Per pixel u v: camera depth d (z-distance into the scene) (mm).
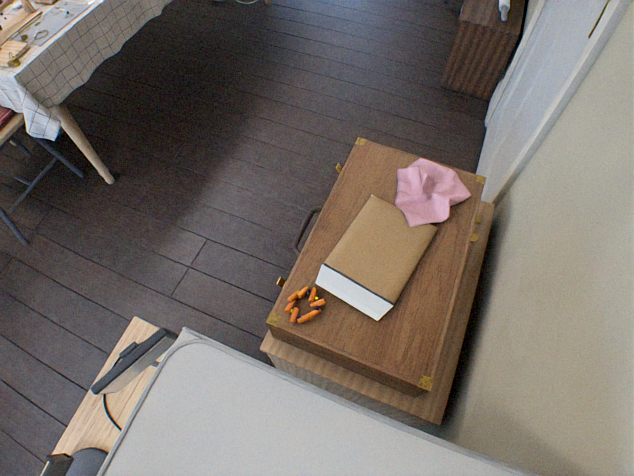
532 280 640
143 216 1687
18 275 1544
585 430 343
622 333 347
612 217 443
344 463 276
